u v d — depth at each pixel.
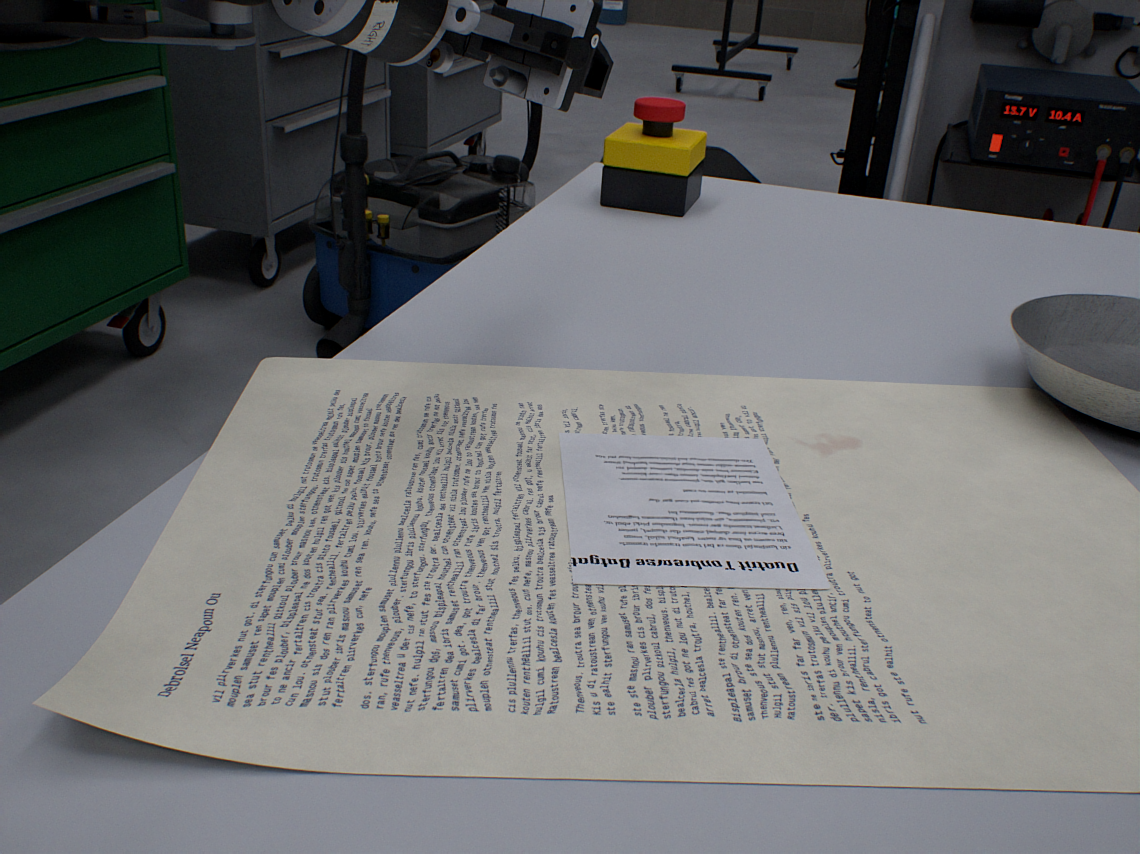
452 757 0.314
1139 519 0.460
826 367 0.590
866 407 0.545
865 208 0.897
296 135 2.671
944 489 0.474
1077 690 0.357
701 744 0.324
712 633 0.373
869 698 0.347
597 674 0.350
